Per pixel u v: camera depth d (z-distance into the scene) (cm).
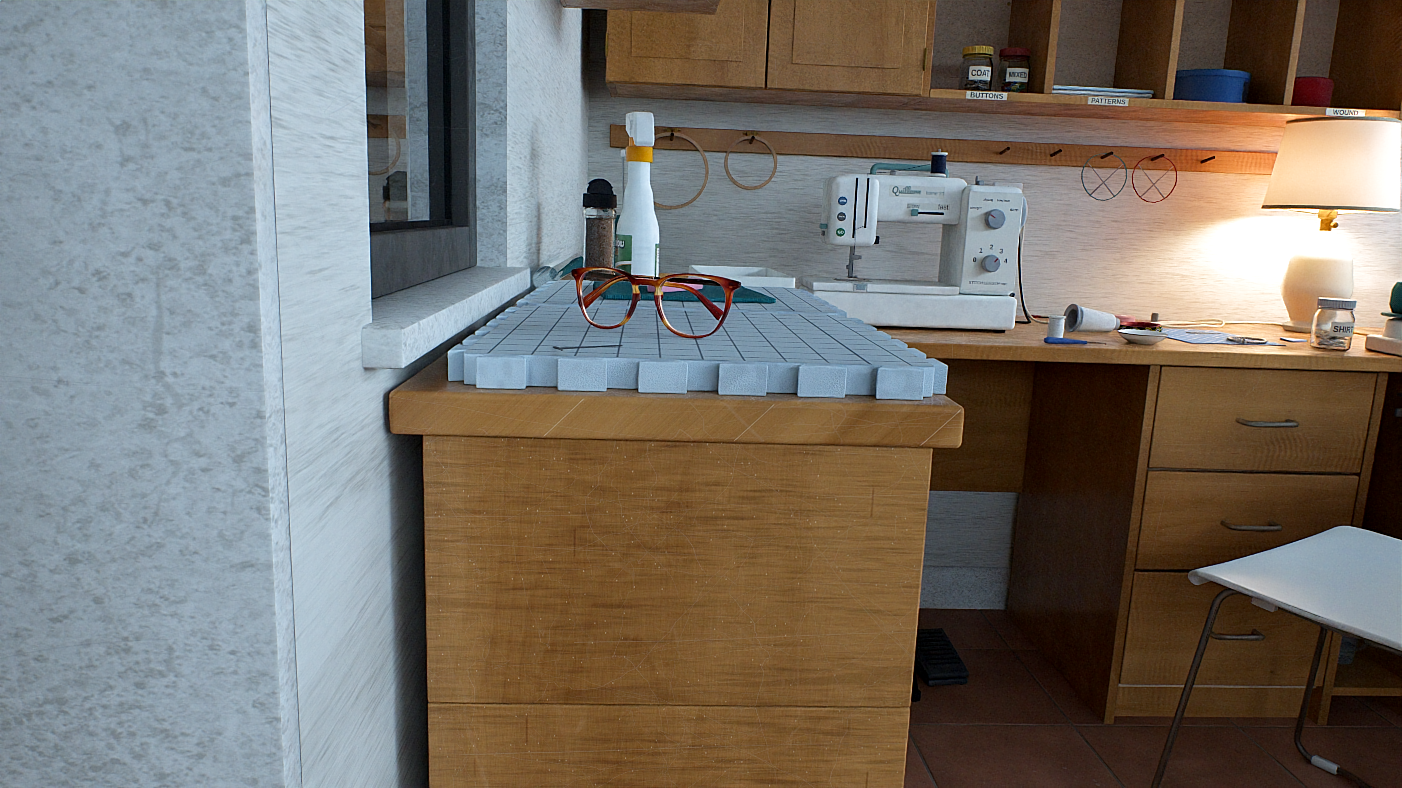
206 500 38.7
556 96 147.1
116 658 39.8
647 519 57.4
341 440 47.8
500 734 59.7
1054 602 215.6
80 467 38.2
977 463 233.8
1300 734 180.3
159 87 35.6
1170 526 183.6
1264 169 226.7
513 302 106.8
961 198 189.5
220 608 39.6
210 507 38.7
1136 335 180.8
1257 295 234.3
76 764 40.6
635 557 57.9
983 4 217.5
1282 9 201.9
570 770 60.4
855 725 60.7
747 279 117.9
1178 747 183.2
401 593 60.5
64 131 35.7
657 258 120.3
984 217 187.7
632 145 119.5
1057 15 195.4
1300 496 183.7
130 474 38.3
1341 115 201.8
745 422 56.1
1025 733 186.3
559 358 57.3
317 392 44.1
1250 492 183.0
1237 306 234.6
